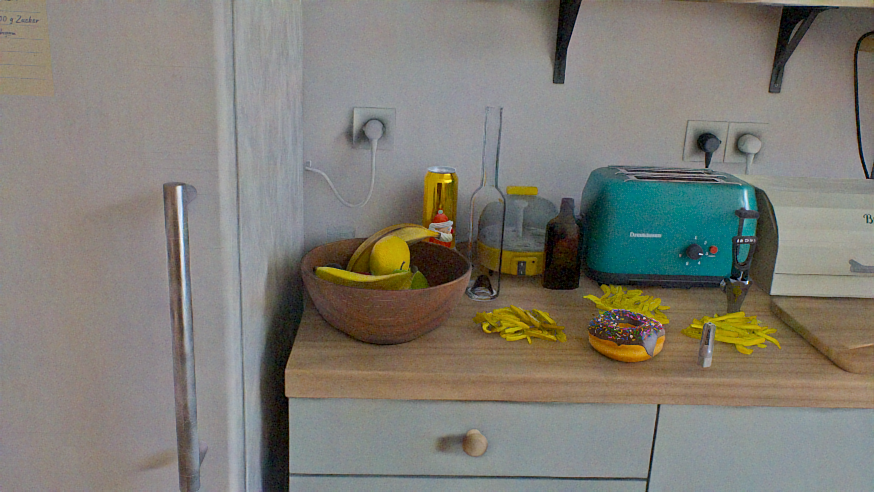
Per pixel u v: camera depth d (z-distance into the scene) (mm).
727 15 1494
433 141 1535
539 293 1322
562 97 1523
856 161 1589
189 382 822
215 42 782
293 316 1408
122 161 811
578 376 1031
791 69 1529
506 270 1367
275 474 1243
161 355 874
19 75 780
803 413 1091
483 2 1465
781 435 1099
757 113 1551
